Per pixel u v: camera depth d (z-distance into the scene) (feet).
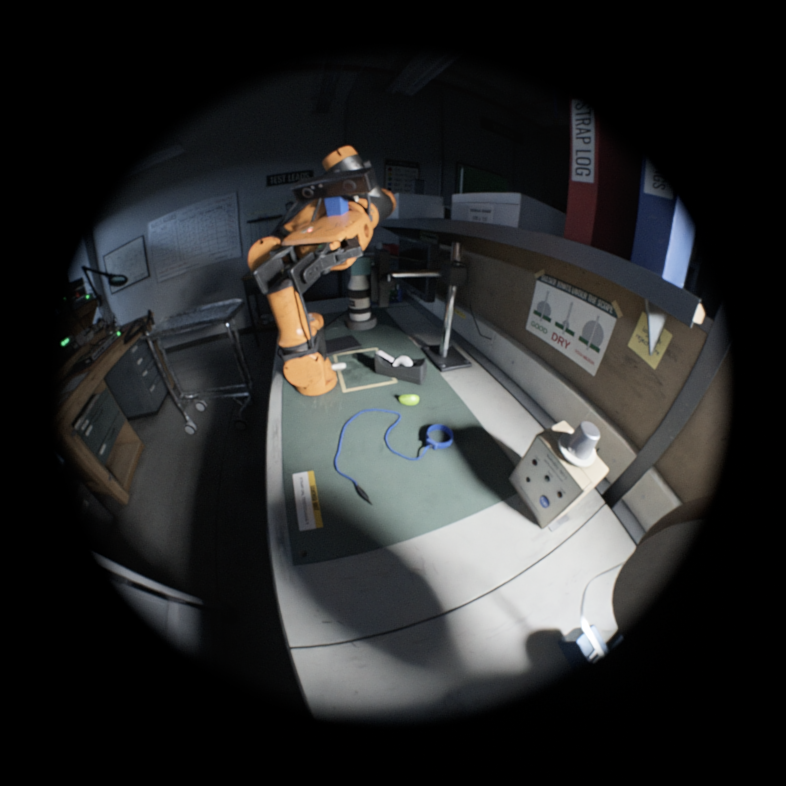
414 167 8.033
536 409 2.133
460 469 1.637
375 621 0.849
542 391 2.117
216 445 5.131
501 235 1.196
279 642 2.036
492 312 2.780
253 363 8.178
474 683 0.507
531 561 1.060
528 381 2.285
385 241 9.950
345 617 0.857
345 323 2.249
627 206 0.645
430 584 1.023
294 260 0.931
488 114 6.462
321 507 1.381
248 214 7.219
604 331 1.439
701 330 0.616
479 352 2.974
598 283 1.379
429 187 8.827
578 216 0.721
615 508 1.196
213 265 7.892
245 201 6.876
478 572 1.058
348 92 4.905
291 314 1.478
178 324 3.945
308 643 0.702
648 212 0.391
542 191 9.880
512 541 1.189
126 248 5.198
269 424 1.934
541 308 2.047
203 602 1.693
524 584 0.951
